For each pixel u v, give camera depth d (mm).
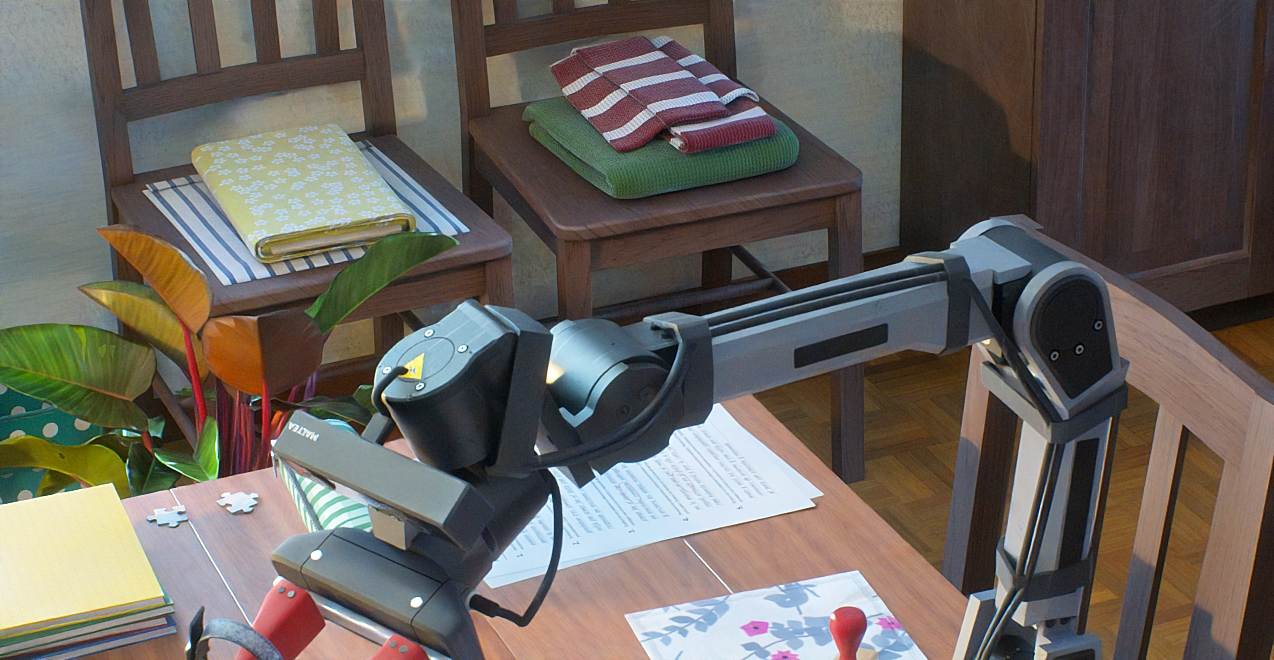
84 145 3783
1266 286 4182
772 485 2286
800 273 4324
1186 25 3931
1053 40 3848
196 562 2198
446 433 1431
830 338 1534
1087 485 1675
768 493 2274
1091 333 1603
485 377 1432
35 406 3838
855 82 4240
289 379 2936
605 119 3680
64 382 2954
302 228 3422
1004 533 3709
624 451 1480
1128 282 2239
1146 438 3938
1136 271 4079
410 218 3475
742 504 2259
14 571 2120
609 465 1478
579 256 3554
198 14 3689
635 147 3597
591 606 2124
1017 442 3938
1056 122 3905
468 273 3504
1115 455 3896
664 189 3585
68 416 3602
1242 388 2079
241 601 2143
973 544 2448
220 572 2183
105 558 2135
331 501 2164
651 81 3712
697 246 3622
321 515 2158
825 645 2064
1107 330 1609
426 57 3937
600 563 2182
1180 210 4059
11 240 3795
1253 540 2074
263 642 1344
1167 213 4051
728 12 3960
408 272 3444
